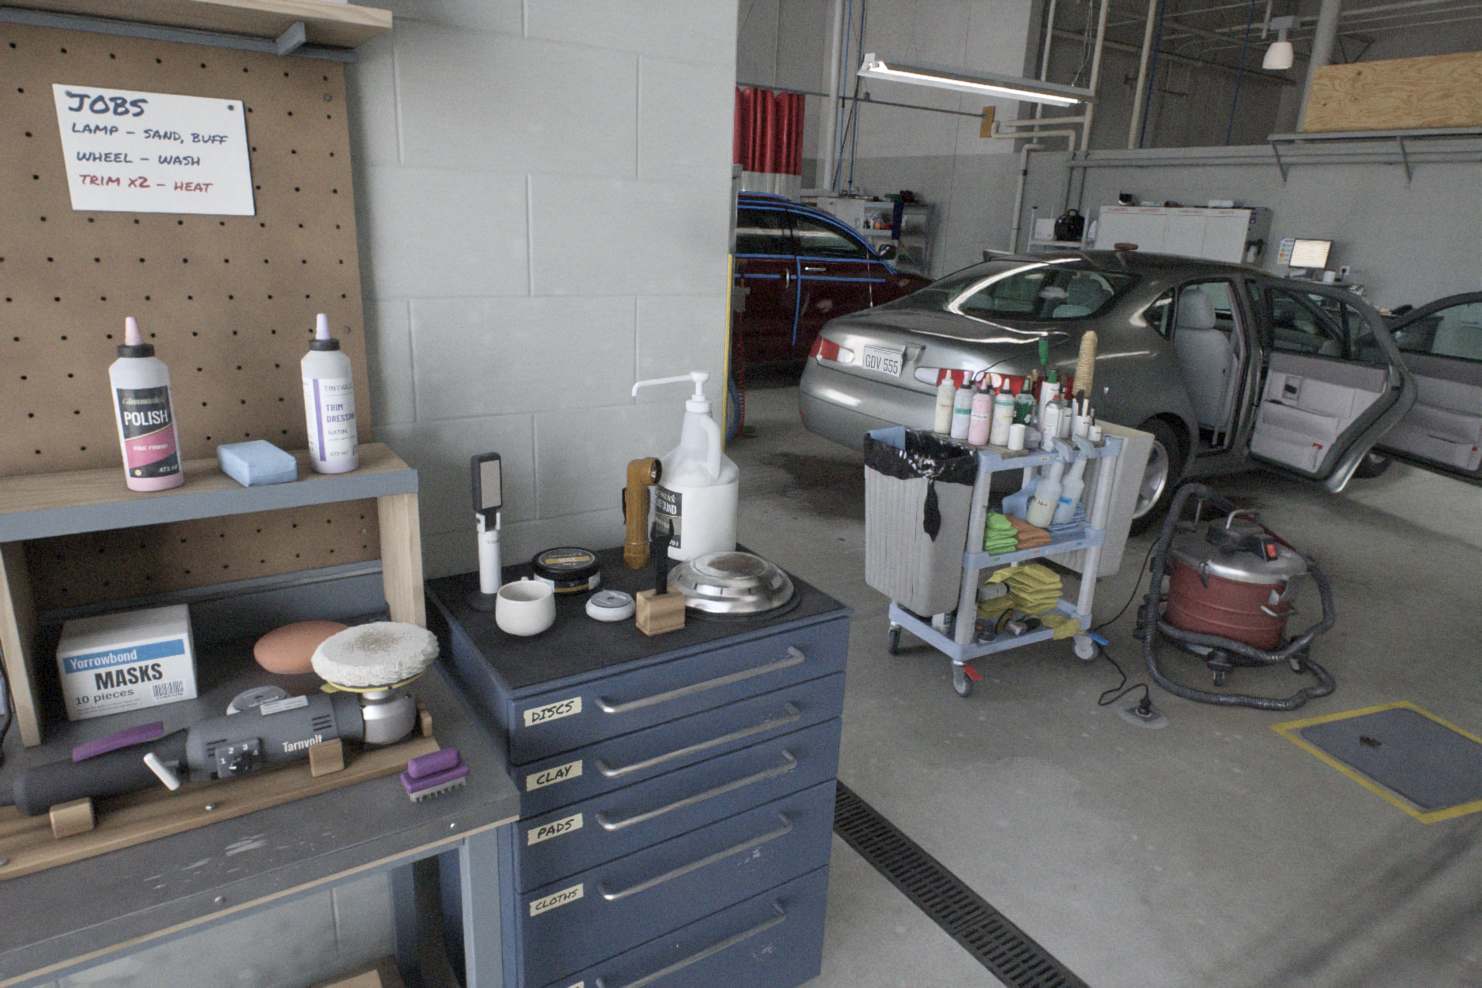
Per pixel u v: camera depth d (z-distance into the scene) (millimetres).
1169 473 4959
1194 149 10453
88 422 1268
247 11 1084
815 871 1692
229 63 1245
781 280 8145
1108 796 2682
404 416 1526
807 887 1690
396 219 1437
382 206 1421
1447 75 8079
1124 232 10810
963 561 3091
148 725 1039
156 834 1002
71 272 1213
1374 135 8552
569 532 1754
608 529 1799
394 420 1519
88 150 1186
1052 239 11713
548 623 1397
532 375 1628
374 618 1542
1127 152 11144
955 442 3071
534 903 1355
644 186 1647
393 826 1042
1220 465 5336
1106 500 3326
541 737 1284
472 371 1568
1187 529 3590
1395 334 5579
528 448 1661
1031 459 3062
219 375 1339
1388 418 4570
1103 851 2445
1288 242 9736
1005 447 3077
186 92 1228
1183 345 5625
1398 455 5575
